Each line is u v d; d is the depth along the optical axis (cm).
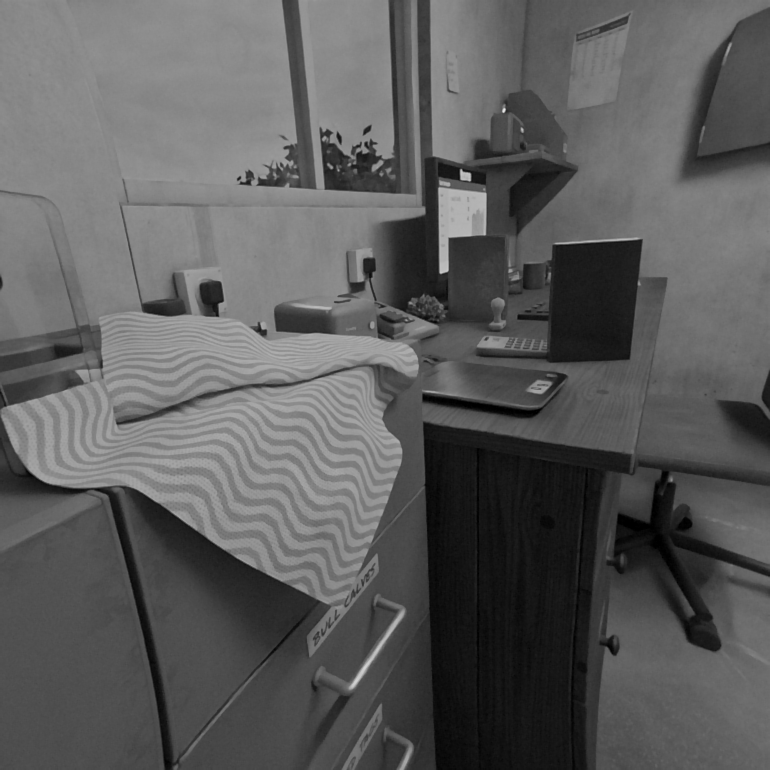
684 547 138.2
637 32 222.6
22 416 28.9
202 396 40.7
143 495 29.0
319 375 45.7
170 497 29.5
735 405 138.0
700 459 111.2
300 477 38.1
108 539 27.4
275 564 35.9
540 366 88.4
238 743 38.9
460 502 70.3
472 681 79.4
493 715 79.3
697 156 214.1
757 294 226.5
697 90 218.2
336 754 52.5
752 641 121.9
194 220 89.2
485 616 74.2
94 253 74.5
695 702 107.7
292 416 38.9
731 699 109.3
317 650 47.2
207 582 34.1
